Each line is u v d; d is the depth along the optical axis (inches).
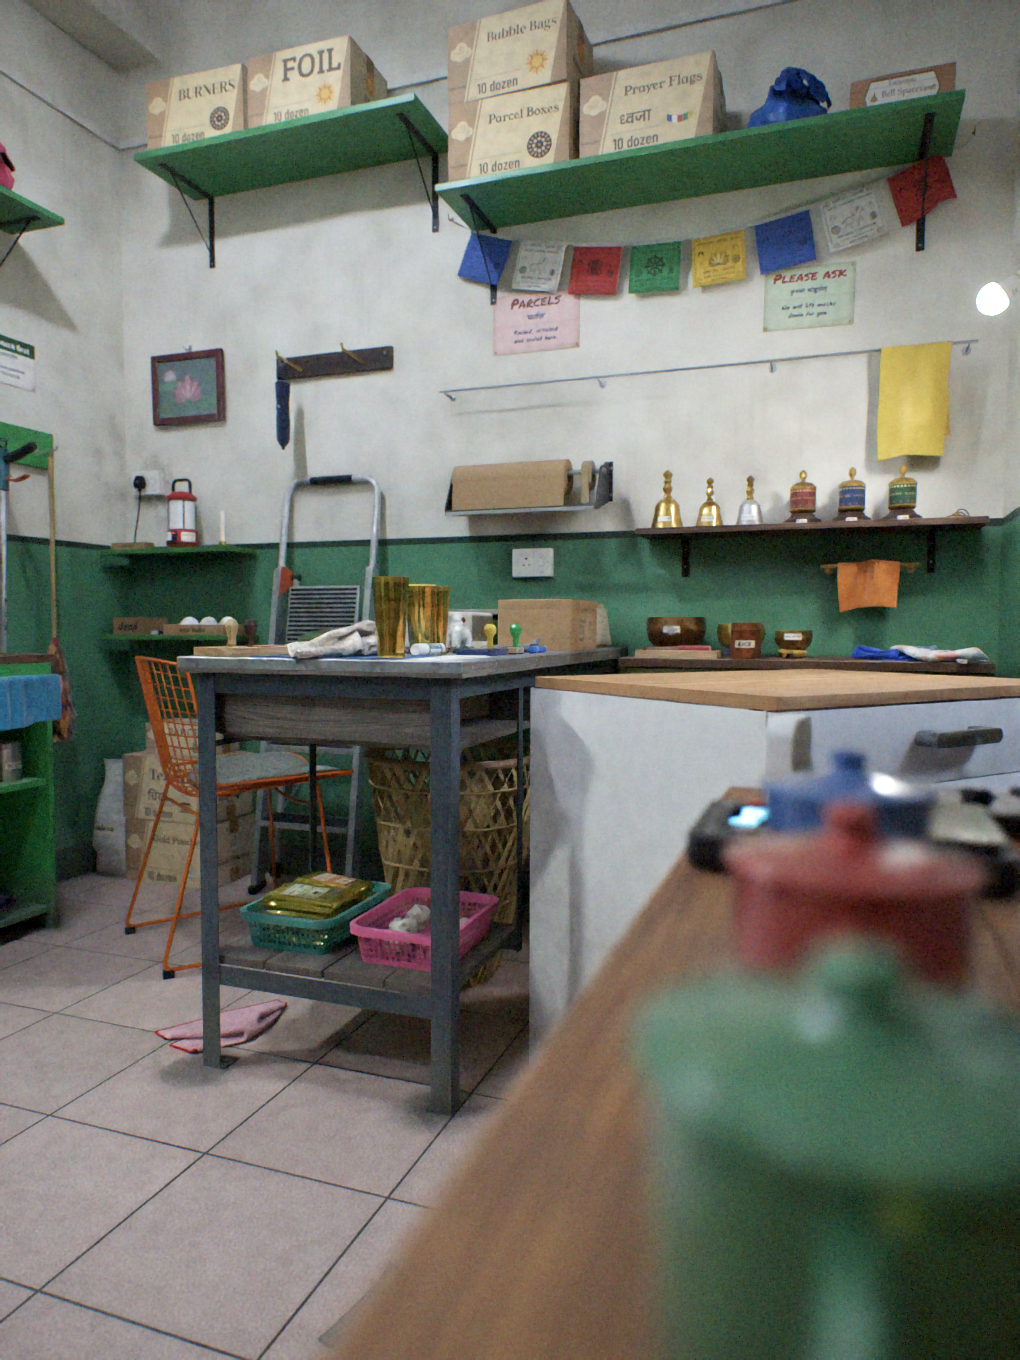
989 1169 4.42
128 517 134.54
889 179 96.43
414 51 115.08
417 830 84.62
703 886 19.24
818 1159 4.55
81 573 126.76
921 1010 5.88
